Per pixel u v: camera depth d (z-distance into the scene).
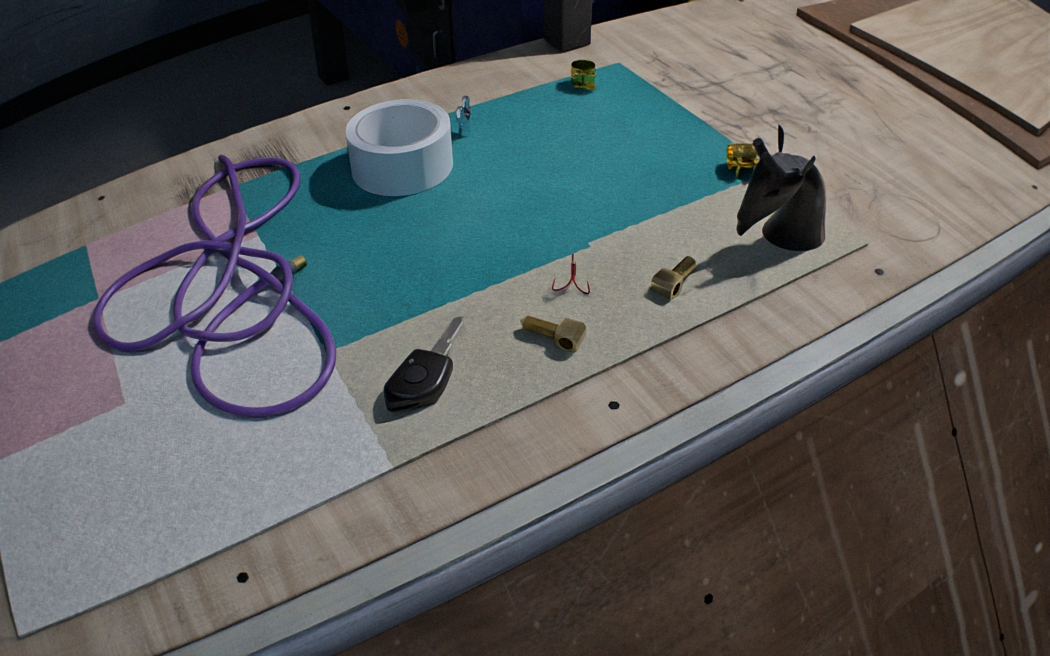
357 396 0.674
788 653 0.673
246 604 0.550
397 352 0.706
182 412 0.663
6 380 0.687
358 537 0.589
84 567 0.559
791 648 0.675
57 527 0.582
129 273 0.772
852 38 1.093
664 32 1.113
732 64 1.051
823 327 0.724
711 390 0.678
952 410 0.752
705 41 1.096
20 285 0.778
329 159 0.904
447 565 0.570
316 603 0.544
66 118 2.423
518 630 0.590
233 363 0.700
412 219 0.828
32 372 0.694
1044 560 0.796
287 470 0.625
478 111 0.964
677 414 0.662
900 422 0.724
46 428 0.649
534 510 0.595
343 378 0.688
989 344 0.774
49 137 2.349
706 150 0.905
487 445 0.644
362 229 0.819
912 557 0.727
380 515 0.601
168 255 0.785
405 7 1.574
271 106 2.374
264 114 2.344
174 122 2.345
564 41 1.059
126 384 0.684
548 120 0.948
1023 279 0.797
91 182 2.154
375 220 0.828
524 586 0.592
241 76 2.517
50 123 2.412
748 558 0.663
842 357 0.695
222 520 0.593
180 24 2.596
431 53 1.653
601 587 0.614
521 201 0.844
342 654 0.543
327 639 0.536
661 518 0.632
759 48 1.085
